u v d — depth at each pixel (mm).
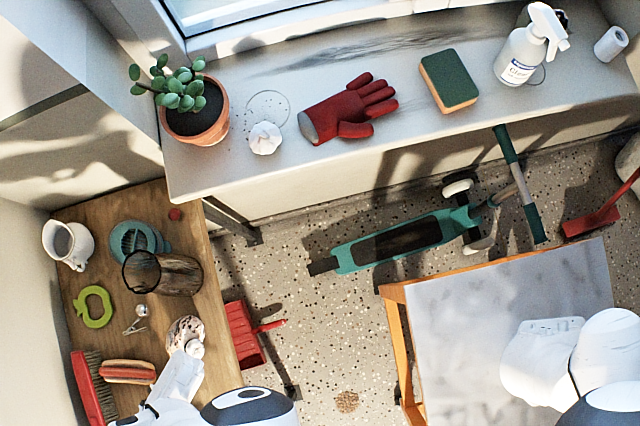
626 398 233
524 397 792
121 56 610
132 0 518
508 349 828
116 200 867
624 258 1580
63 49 424
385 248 1556
